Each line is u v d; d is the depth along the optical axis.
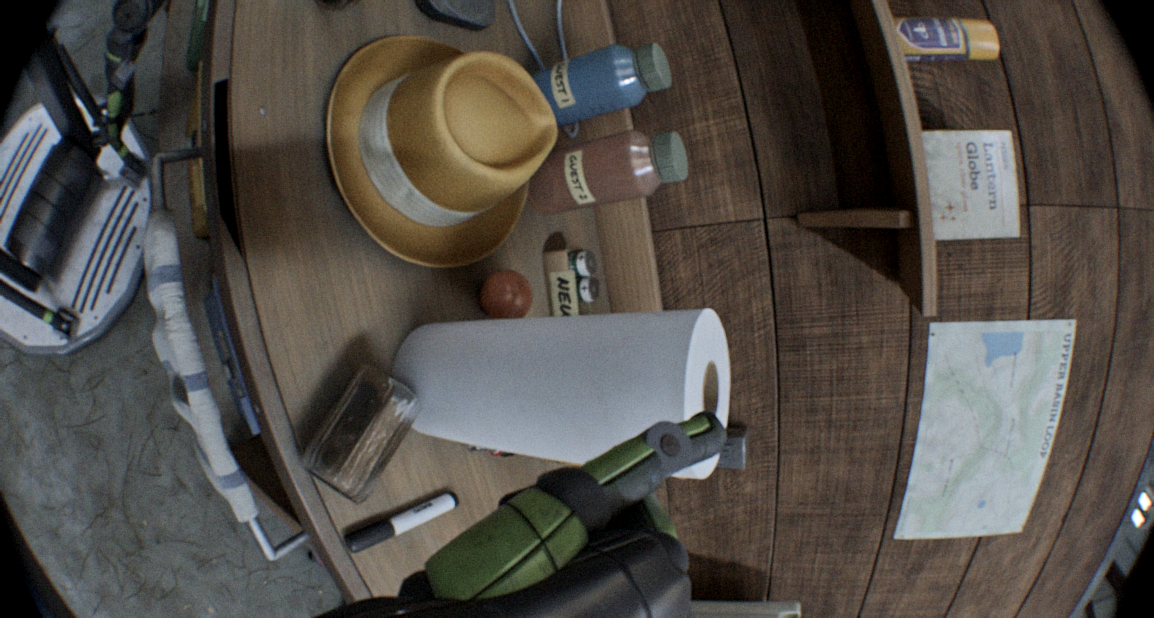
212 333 0.698
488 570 0.082
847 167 0.529
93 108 0.305
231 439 0.724
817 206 0.569
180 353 0.268
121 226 0.480
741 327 0.681
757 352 0.677
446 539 0.428
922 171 0.353
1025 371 0.431
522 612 0.076
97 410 0.535
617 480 0.114
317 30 0.299
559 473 0.112
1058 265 0.367
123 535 0.528
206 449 0.306
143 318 0.669
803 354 0.639
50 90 0.186
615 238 0.724
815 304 0.610
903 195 0.428
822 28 0.478
